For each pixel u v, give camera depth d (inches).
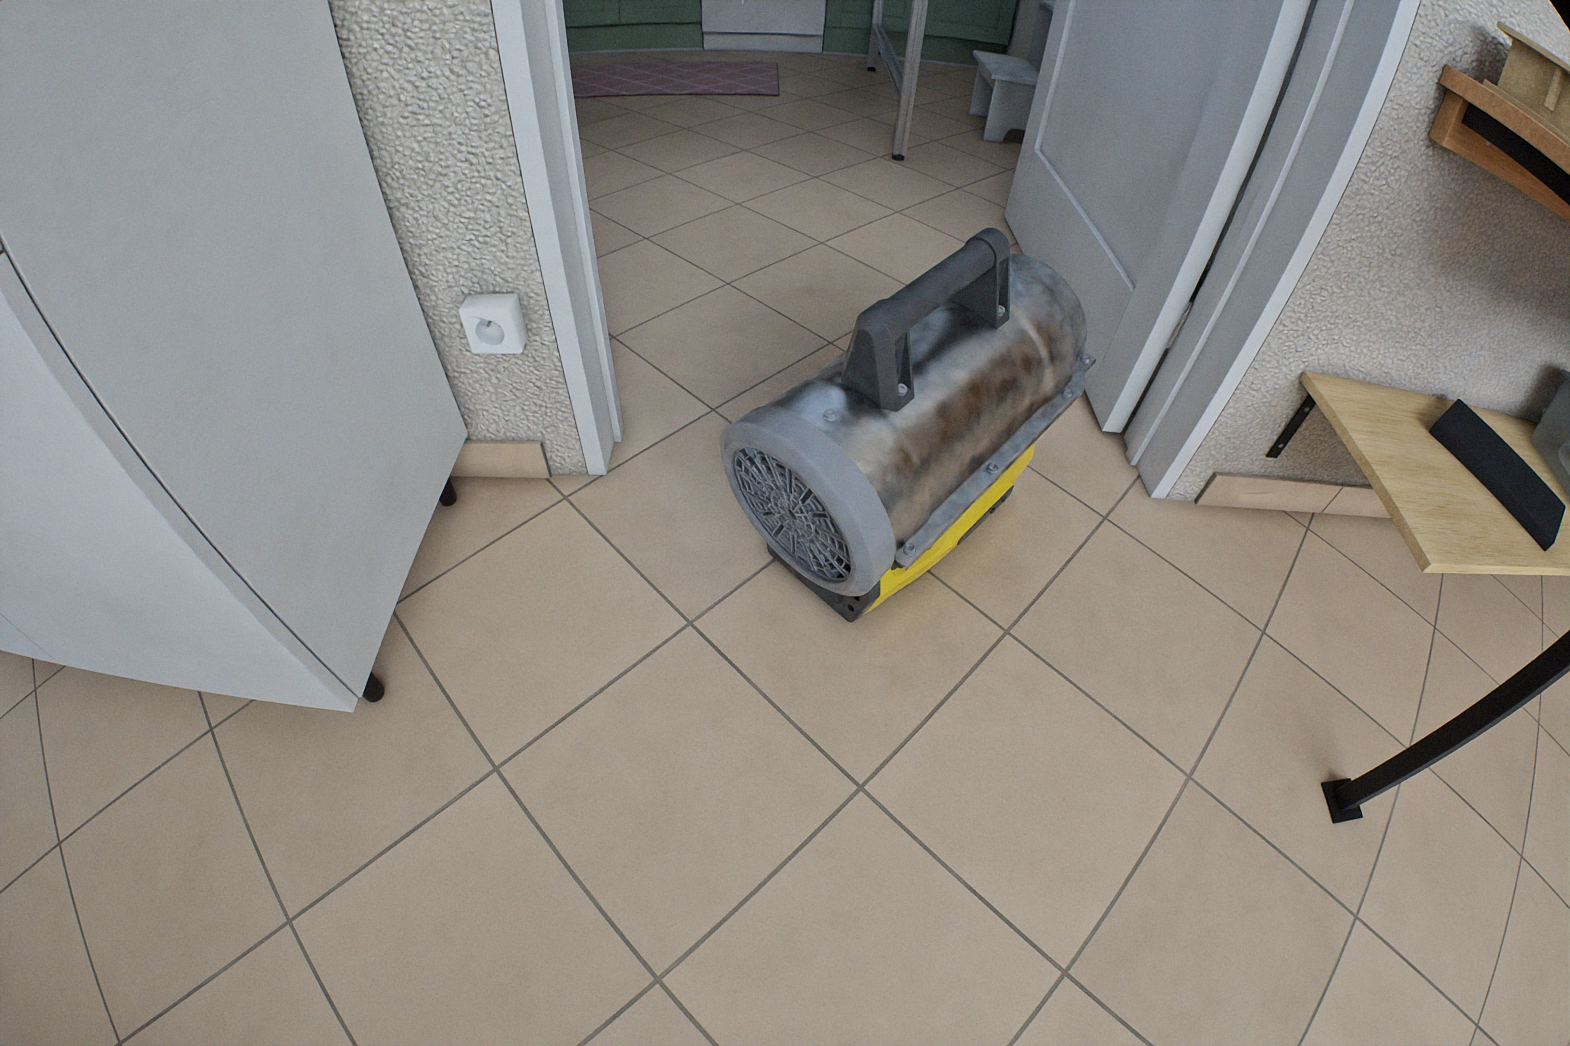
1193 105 31.87
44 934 20.85
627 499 40.03
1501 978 19.91
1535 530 24.23
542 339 33.19
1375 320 28.71
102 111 11.13
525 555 37.21
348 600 26.20
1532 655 32.85
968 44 111.56
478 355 33.97
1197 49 30.42
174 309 15.56
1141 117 38.11
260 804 27.26
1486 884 23.59
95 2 9.40
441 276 30.10
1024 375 28.98
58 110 9.69
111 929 22.07
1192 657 33.69
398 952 23.89
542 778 29.22
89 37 9.74
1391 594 36.48
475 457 39.62
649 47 114.62
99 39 10.09
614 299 54.20
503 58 22.21
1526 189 19.24
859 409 25.91
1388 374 31.37
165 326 15.31
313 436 23.32
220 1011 20.99
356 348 25.75
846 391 26.48
